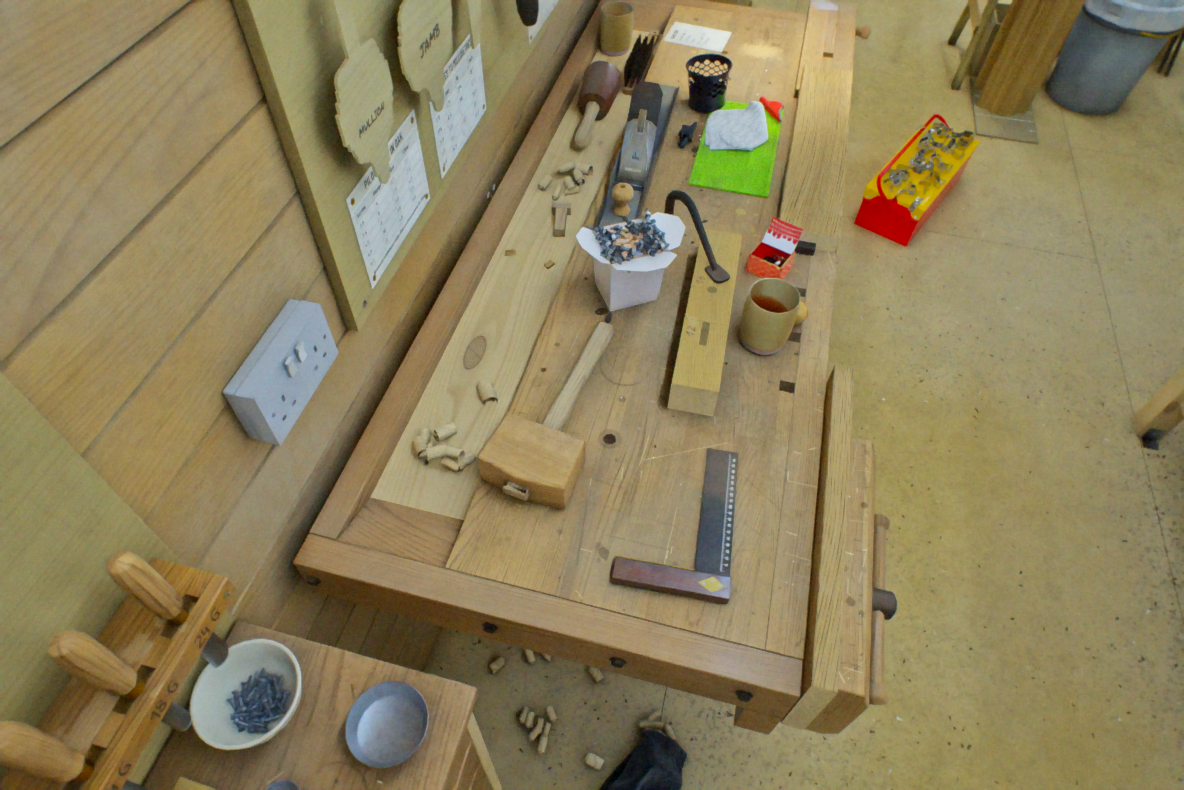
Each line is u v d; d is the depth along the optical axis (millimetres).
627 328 1233
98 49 554
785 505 1031
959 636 1820
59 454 572
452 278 1299
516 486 997
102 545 636
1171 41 3364
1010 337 2437
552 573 964
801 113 1576
